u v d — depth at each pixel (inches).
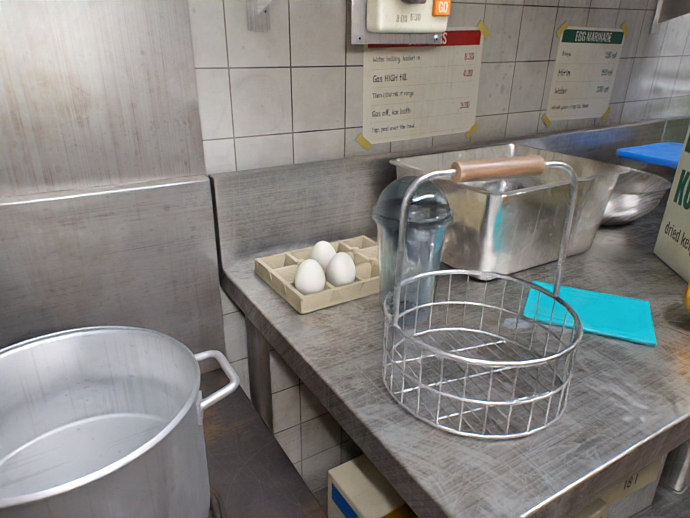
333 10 31.94
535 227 31.33
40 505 15.37
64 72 25.76
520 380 22.57
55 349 23.15
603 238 38.68
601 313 27.68
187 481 19.45
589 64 45.92
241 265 33.31
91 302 29.01
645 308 28.27
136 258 29.46
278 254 32.68
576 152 47.48
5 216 25.46
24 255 26.47
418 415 20.05
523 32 40.67
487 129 42.27
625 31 46.84
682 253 32.55
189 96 29.15
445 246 32.99
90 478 15.71
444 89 38.48
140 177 29.27
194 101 29.38
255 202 32.33
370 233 38.07
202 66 29.07
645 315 27.56
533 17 40.67
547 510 16.86
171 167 29.97
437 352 18.41
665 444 20.42
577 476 17.75
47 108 25.90
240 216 32.12
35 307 27.60
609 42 46.28
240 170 32.09
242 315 36.10
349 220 36.65
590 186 32.45
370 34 20.67
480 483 17.37
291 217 34.07
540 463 18.24
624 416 20.59
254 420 30.35
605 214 39.54
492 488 17.20
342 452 46.71
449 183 30.90
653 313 28.28
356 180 35.77
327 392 22.40
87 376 24.23
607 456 18.62
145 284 30.26
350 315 27.55
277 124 32.57
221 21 28.79
